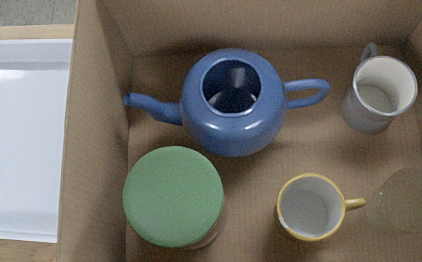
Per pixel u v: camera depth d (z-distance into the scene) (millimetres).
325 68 628
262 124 504
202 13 547
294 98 617
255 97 615
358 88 610
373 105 602
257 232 568
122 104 589
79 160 421
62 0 1718
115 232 532
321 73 626
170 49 636
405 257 547
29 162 616
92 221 452
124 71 604
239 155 538
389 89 585
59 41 617
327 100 614
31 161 616
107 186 510
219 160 599
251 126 501
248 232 569
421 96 579
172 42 616
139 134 617
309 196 572
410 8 538
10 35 684
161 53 648
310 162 590
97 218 469
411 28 585
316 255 555
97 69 485
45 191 602
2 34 686
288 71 630
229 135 503
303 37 610
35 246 585
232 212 578
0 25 1705
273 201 578
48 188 603
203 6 532
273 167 591
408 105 512
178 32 590
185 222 440
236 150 525
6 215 595
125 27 573
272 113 507
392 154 586
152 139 614
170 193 449
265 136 520
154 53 647
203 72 511
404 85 543
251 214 575
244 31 592
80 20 434
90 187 451
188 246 465
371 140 593
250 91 616
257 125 502
